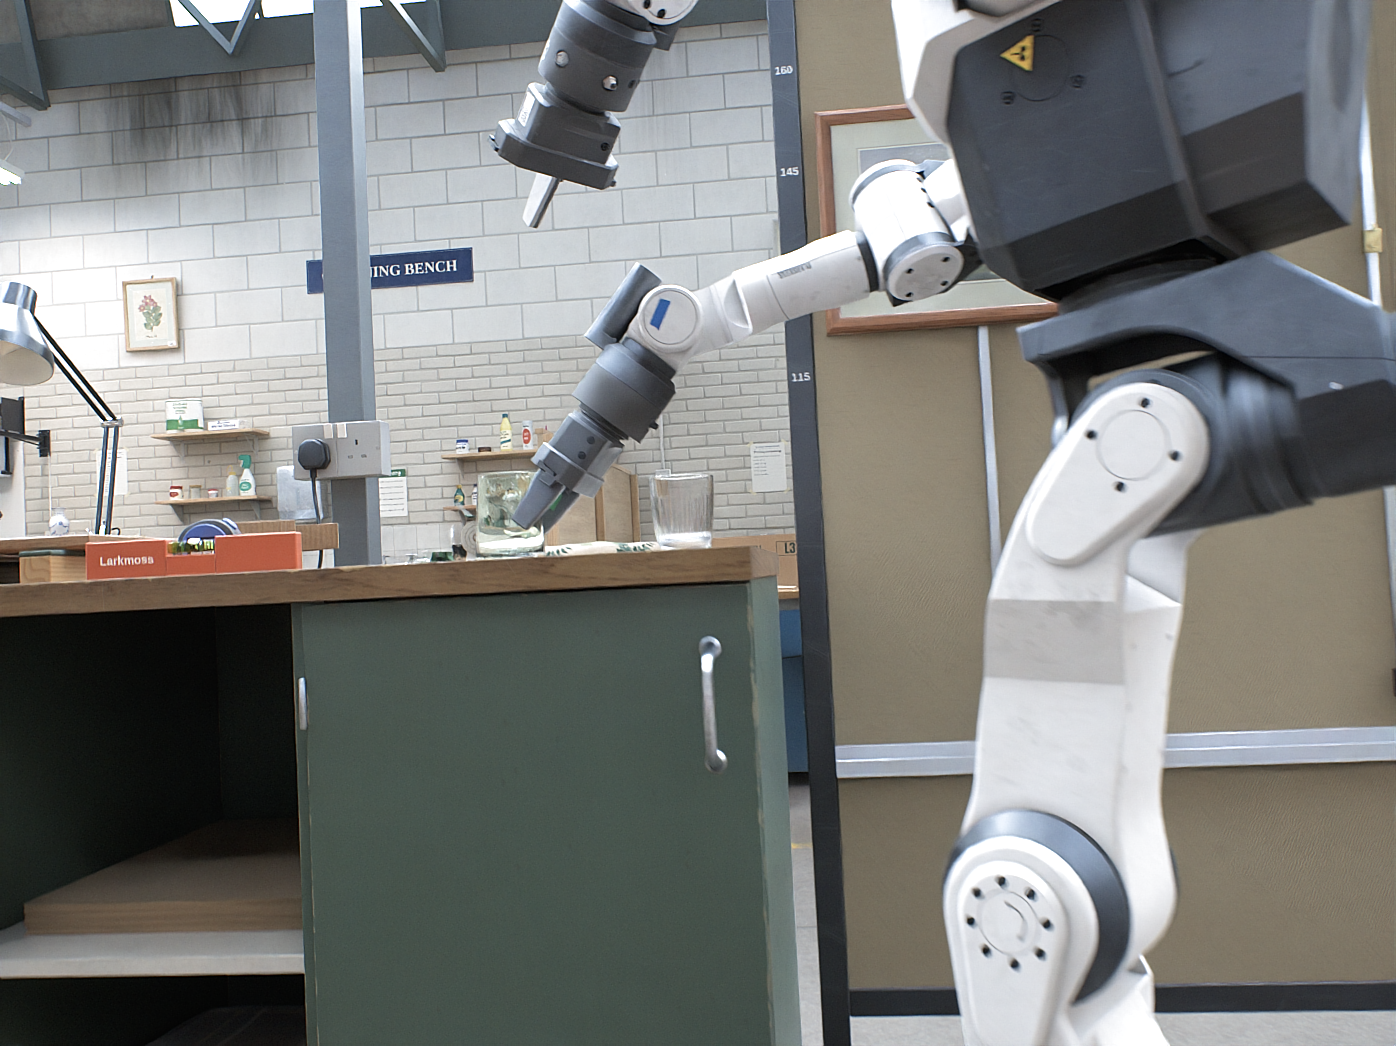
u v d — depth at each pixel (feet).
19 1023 4.650
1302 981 5.371
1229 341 2.652
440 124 25.282
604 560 3.814
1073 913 2.769
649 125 24.800
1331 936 5.364
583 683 3.891
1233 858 5.420
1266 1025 7.211
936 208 3.975
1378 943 5.342
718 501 24.366
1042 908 2.784
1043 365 2.962
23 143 26.278
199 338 25.677
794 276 4.040
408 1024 3.911
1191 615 5.478
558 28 3.468
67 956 4.197
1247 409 2.649
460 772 3.923
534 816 3.892
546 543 16.779
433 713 3.940
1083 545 2.767
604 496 21.411
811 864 11.670
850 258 4.024
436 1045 3.899
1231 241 2.814
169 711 5.823
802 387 5.692
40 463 25.967
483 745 3.918
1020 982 2.816
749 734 3.828
